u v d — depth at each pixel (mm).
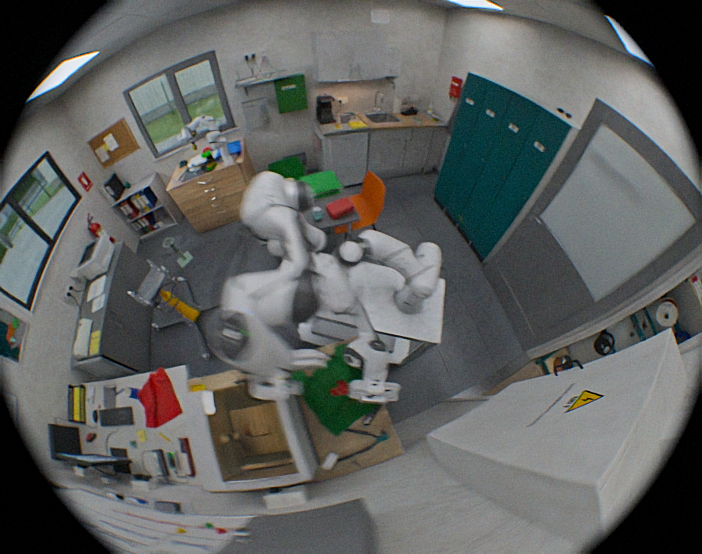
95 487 339
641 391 119
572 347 1659
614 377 209
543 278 1524
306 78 2046
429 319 1128
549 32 701
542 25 702
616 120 517
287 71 1897
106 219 1851
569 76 834
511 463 217
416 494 419
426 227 2689
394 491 480
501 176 1698
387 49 1803
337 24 1529
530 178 1402
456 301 2166
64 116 798
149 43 909
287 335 1994
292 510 475
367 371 794
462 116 1819
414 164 3075
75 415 735
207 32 1148
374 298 1194
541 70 1040
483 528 188
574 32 507
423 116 2656
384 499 447
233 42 1373
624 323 1032
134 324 1662
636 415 97
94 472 544
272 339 329
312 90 2206
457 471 408
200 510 441
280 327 2033
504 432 338
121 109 1304
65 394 769
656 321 700
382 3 1351
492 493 256
